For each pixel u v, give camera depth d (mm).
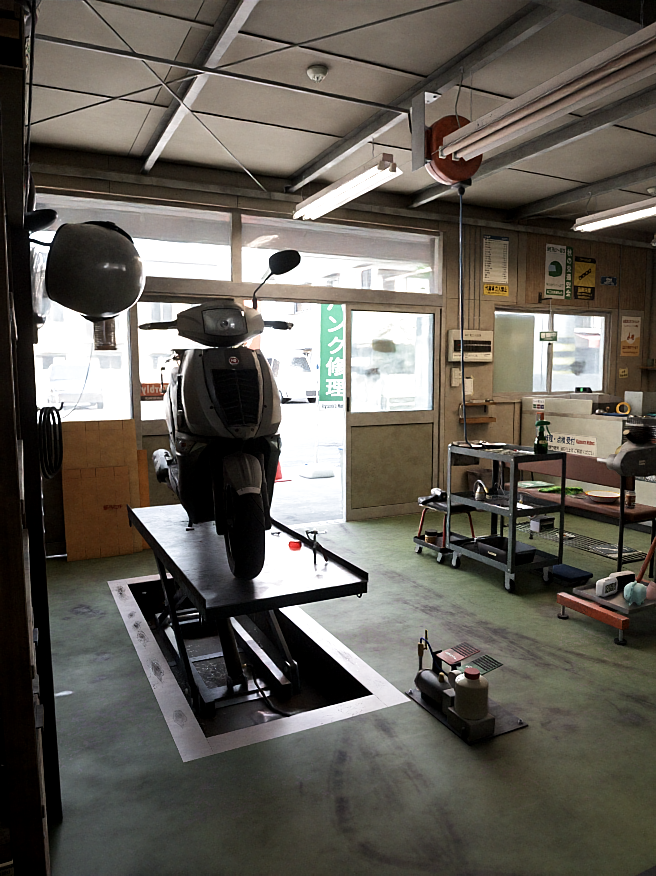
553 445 5659
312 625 3130
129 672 2636
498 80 3147
